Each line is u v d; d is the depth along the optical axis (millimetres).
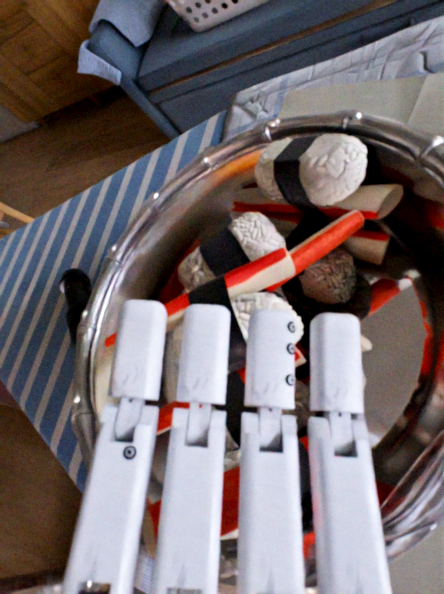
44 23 2076
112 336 196
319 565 97
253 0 1256
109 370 245
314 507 105
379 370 192
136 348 115
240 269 173
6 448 1792
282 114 316
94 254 385
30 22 2092
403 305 198
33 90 2590
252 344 117
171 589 215
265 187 203
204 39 1404
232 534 144
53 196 2536
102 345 250
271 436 109
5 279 466
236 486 130
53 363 352
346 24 1191
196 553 91
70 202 453
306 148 184
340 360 115
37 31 2136
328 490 100
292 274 173
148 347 115
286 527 95
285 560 91
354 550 93
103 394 234
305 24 1219
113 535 93
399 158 185
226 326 119
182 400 111
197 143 365
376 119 187
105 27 1513
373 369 194
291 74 330
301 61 1343
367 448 107
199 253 203
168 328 192
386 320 200
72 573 89
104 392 235
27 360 376
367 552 93
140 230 265
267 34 1279
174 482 100
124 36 1576
